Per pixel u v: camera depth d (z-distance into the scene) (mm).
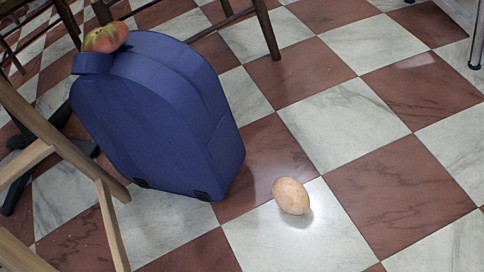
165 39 653
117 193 917
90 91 652
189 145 745
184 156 783
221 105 773
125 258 761
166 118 683
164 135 732
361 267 828
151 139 751
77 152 757
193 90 680
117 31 569
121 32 576
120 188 930
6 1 885
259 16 998
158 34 653
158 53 640
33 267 435
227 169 860
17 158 677
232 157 866
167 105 651
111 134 774
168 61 646
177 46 660
